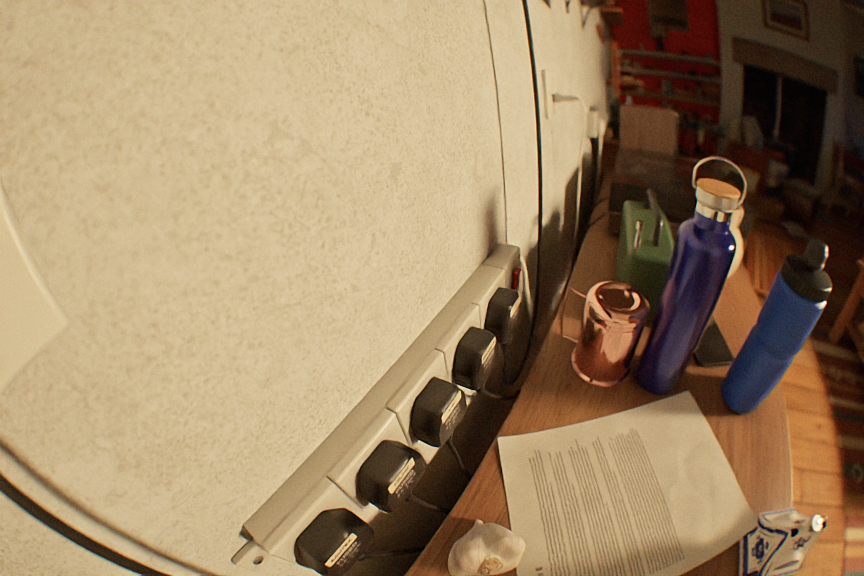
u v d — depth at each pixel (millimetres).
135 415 94
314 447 191
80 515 63
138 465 94
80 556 55
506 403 615
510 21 303
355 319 202
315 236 163
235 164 117
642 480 250
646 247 375
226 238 122
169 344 107
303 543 143
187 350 115
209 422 126
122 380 90
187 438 116
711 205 204
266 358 151
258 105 117
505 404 609
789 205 1382
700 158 2289
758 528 124
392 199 207
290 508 156
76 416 71
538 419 353
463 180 280
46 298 57
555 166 573
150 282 97
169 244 101
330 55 138
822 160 1364
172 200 98
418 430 227
